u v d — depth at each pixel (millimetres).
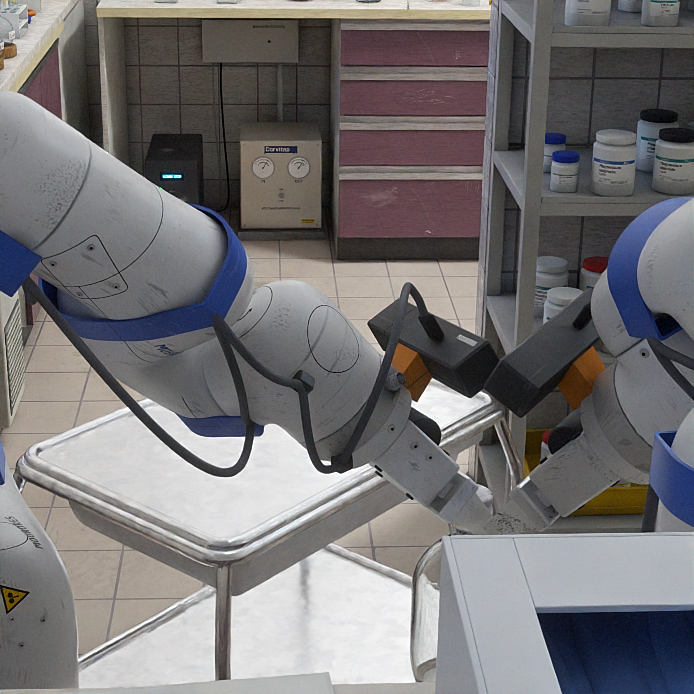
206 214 865
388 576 2476
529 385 858
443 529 3414
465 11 4850
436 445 942
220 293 825
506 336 3134
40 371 4255
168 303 822
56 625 860
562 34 2747
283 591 2429
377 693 511
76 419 3954
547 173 3073
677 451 599
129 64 5603
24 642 847
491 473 3375
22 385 3901
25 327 4444
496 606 441
